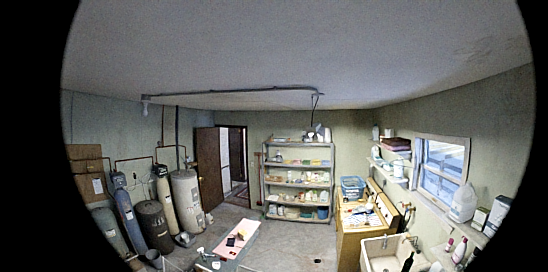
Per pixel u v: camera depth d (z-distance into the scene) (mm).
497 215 229
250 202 3333
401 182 1463
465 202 481
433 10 202
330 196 2771
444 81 710
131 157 1496
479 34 217
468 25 205
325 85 894
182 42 330
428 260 655
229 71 603
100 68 361
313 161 3062
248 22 286
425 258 699
